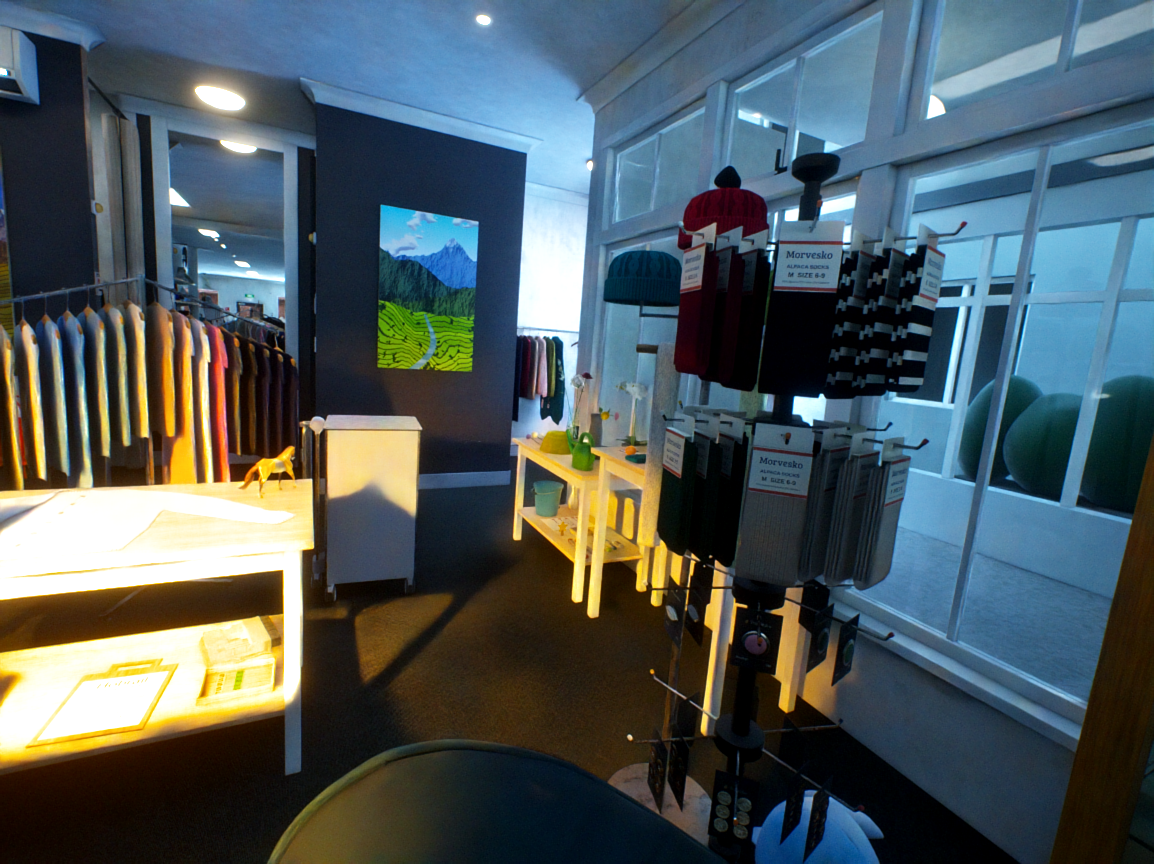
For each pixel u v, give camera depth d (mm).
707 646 2500
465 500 4454
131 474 4480
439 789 465
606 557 2907
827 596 937
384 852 446
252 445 2746
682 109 2919
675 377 1418
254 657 1815
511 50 3185
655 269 1365
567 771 474
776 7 2283
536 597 2854
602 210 3611
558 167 5234
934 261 722
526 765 478
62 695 1570
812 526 825
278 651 1858
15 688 1584
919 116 1788
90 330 2282
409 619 2540
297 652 1565
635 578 3184
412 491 2708
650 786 991
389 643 2333
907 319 715
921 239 712
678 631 897
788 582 790
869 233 1893
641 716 1988
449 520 3943
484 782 463
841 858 1219
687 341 835
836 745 1913
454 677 2134
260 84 3894
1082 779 573
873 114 1879
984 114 1564
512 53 3217
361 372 4320
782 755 1045
